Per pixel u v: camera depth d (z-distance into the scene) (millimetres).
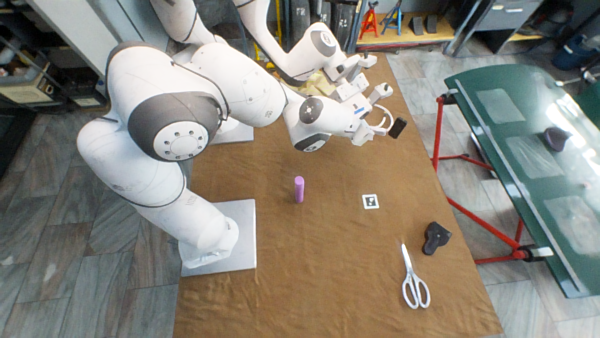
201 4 1726
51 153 1925
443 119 2164
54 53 2012
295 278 815
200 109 291
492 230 1000
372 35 2396
